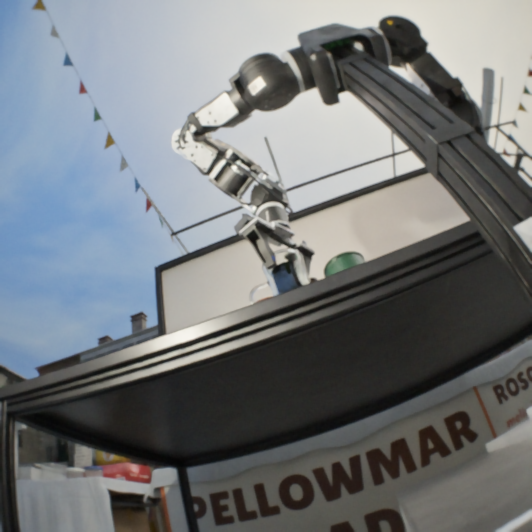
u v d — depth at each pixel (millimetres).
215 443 1012
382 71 489
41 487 1136
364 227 1574
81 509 1033
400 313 583
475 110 502
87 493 1083
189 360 483
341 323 554
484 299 655
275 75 576
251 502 1116
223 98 650
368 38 553
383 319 583
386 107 447
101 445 780
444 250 459
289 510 1061
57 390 518
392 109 443
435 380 1062
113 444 831
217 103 660
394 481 1008
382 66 484
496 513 64
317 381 742
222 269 1678
